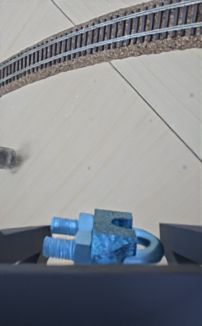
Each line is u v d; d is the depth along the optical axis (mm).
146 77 248
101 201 250
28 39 371
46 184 297
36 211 298
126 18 266
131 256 124
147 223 220
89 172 265
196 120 213
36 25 367
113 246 122
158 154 226
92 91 283
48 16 354
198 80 218
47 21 354
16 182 327
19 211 314
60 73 319
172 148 220
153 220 218
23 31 382
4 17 422
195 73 221
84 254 123
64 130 296
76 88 298
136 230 143
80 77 298
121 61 268
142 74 251
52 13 351
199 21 222
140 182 231
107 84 273
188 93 221
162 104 233
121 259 122
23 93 354
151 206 221
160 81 238
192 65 224
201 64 219
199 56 222
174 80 231
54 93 318
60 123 302
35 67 338
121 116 256
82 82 294
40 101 330
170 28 232
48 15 355
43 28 356
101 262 121
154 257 125
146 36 251
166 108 230
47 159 303
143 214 224
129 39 260
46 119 317
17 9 403
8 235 106
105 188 250
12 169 337
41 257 136
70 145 287
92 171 263
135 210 228
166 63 238
